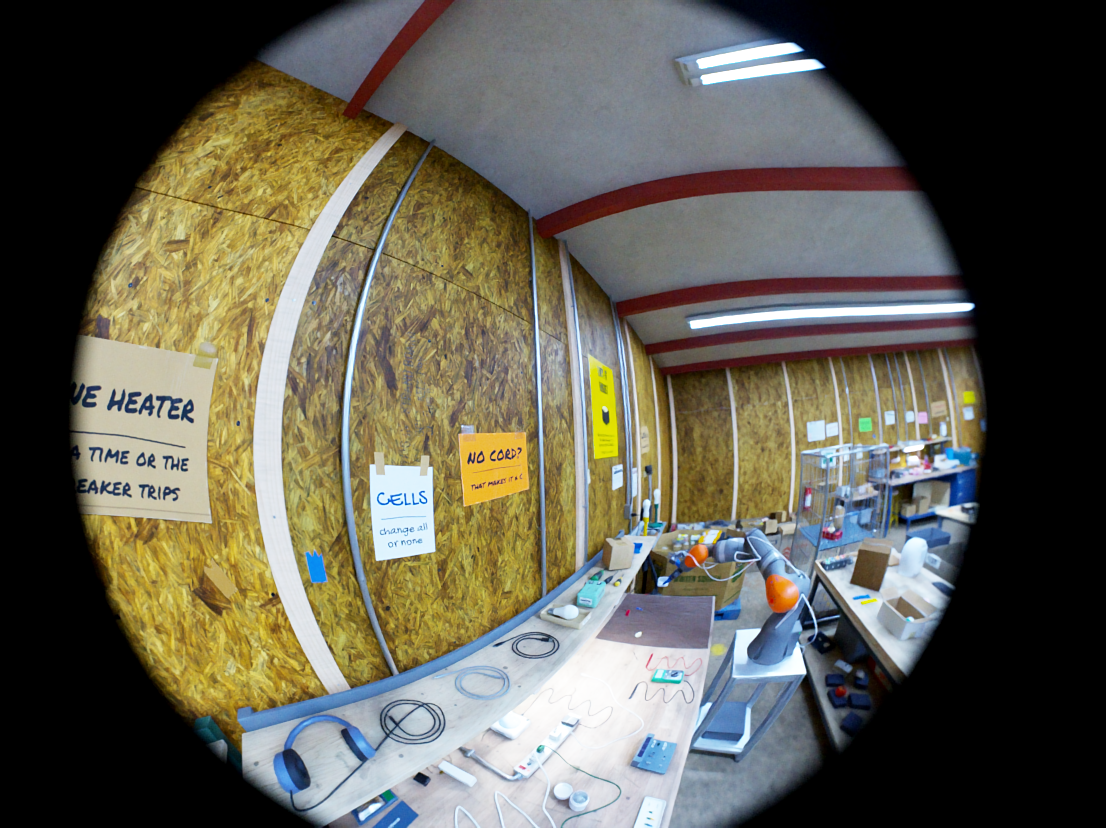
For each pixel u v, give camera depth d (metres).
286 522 0.314
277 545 0.283
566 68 0.261
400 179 0.535
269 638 0.184
